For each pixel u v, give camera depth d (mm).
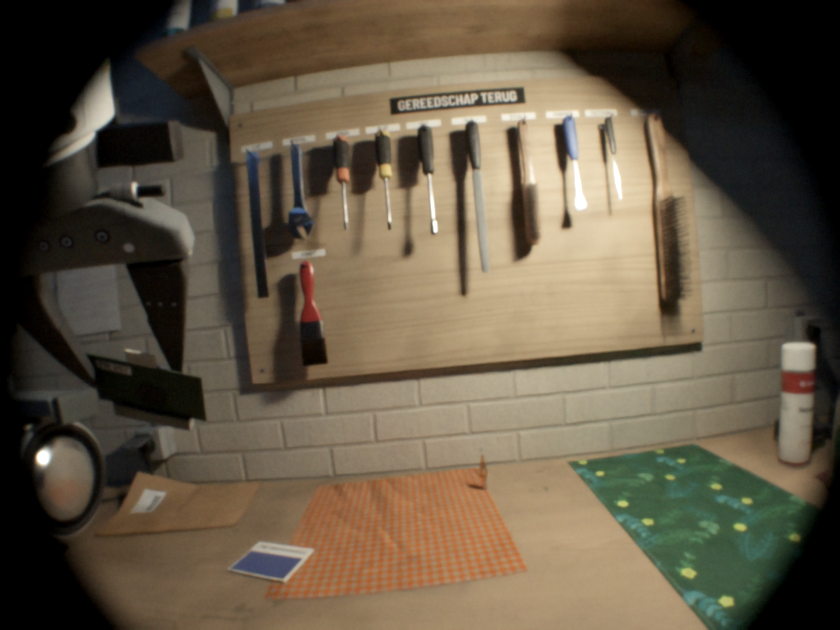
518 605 425
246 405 858
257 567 529
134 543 599
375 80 800
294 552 567
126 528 643
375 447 860
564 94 776
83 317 846
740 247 812
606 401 843
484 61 793
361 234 806
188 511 715
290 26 638
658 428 846
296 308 819
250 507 739
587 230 797
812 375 598
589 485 706
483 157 790
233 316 843
